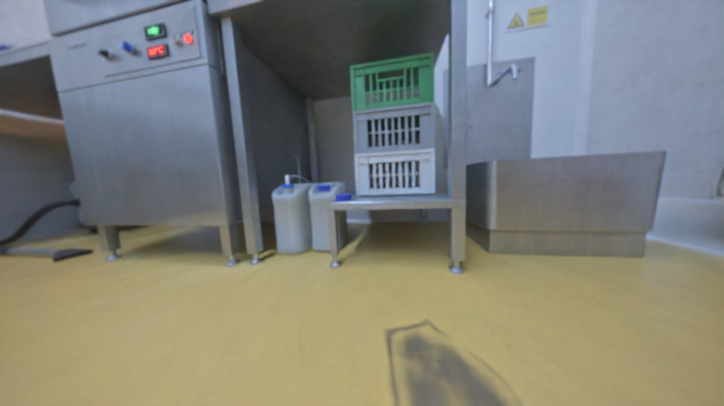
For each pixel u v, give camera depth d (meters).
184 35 0.544
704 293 0.395
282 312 0.396
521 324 0.336
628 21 0.779
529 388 0.236
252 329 0.353
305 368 0.274
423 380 0.250
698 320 0.327
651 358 0.266
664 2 0.676
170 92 0.577
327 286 0.486
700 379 0.237
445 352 0.289
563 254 0.599
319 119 1.235
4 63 0.723
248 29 0.610
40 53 0.684
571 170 0.555
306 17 0.575
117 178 0.655
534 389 0.235
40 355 0.317
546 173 0.567
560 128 1.003
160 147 0.607
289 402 0.233
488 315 0.361
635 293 0.405
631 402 0.217
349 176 1.240
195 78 0.556
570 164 0.553
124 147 0.634
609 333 0.309
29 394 0.256
